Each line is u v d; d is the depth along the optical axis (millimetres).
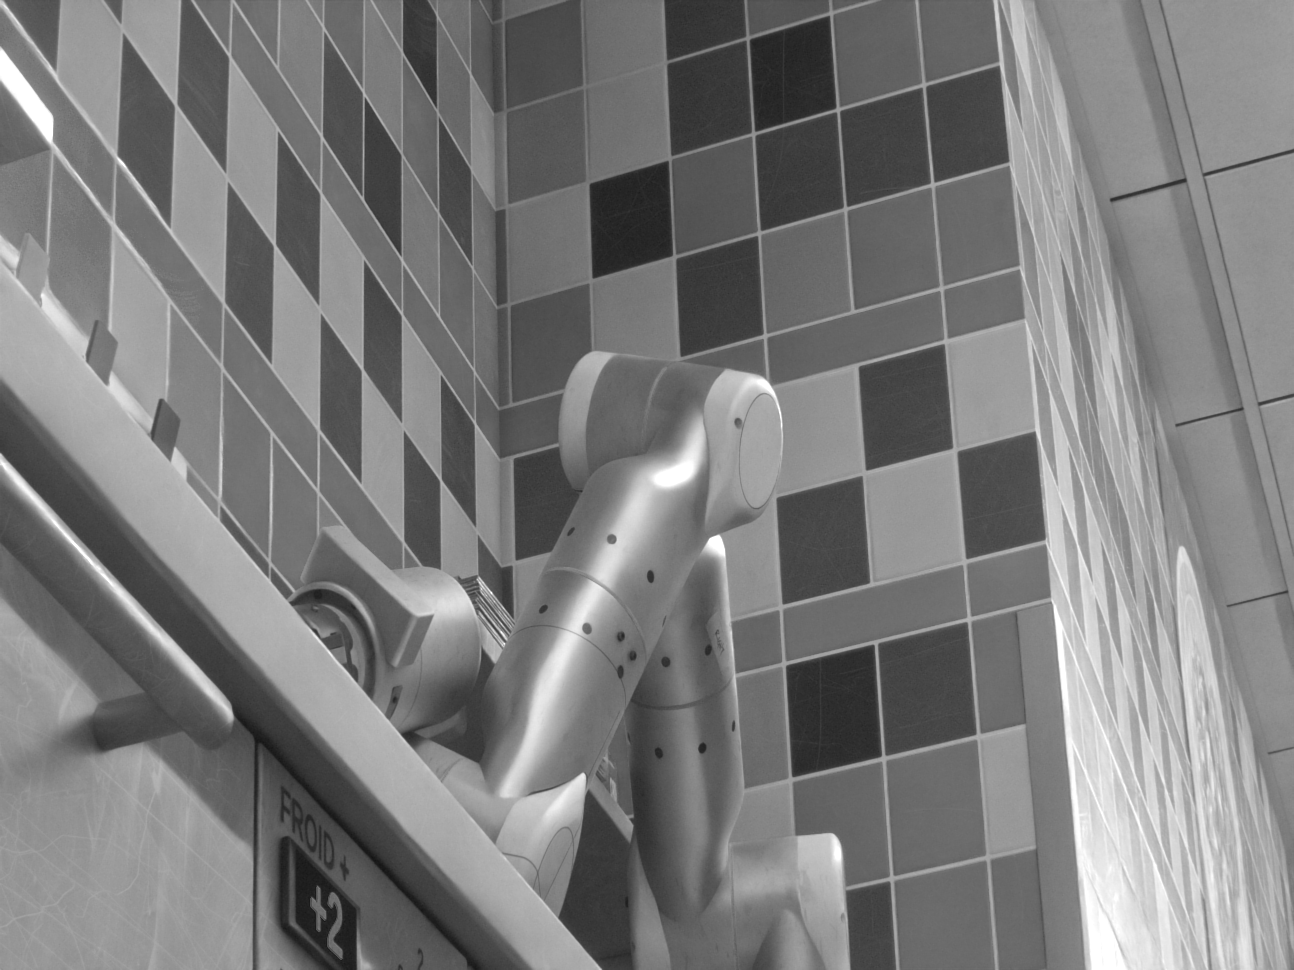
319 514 2801
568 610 2229
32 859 995
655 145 3437
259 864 1182
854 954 3005
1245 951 4759
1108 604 3559
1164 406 4601
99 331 2290
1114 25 3829
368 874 1293
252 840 1177
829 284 3289
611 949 2929
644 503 2287
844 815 3062
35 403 1006
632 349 3351
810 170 3349
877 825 3045
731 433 2344
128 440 1075
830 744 3096
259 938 1170
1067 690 3083
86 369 1049
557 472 3330
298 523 2747
